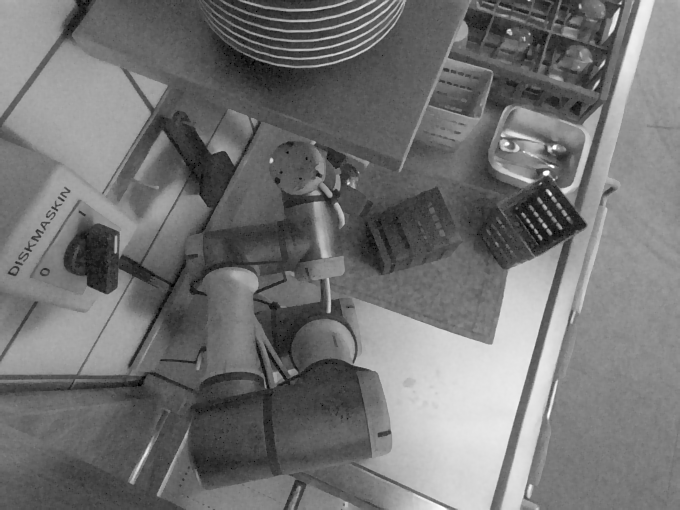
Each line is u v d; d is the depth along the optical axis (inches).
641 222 69.70
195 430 14.41
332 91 13.42
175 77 13.64
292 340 22.38
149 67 13.72
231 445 14.19
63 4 13.87
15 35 12.80
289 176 19.19
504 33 36.26
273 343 23.38
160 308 28.92
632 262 67.82
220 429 14.39
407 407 29.85
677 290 66.67
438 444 29.22
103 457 24.43
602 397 62.19
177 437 29.20
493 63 33.10
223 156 25.83
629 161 72.70
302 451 14.31
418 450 29.10
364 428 14.41
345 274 32.24
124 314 24.76
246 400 15.17
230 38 12.59
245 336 17.29
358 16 11.65
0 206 12.03
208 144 26.62
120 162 19.34
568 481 59.12
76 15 14.52
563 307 31.31
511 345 31.10
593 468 59.61
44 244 12.83
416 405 29.89
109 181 19.13
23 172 12.32
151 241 24.48
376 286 32.01
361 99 13.35
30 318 17.79
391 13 12.51
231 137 29.23
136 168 20.33
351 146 13.21
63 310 19.55
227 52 13.77
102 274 14.19
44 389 20.48
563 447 60.29
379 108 13.27
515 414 29.81
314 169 19.00
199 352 29.92
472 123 30.64
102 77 16.50
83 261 14.07
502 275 32.36
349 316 23.86
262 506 32.37
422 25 14.15
